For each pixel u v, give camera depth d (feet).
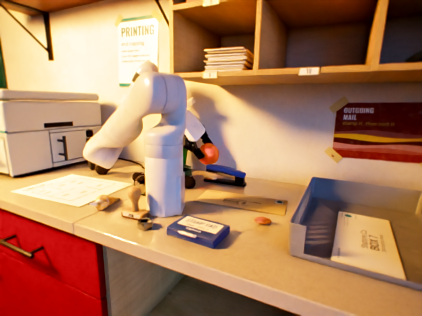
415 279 1.325
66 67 4.376
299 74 1.832
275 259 1.501
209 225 1.774
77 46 4.166
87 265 2.009
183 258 1.497
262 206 2.250
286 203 2.327
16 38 4.841
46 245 2.228
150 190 2.011
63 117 3.382
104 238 1.778
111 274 2.038
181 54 2.376
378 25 1.585
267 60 2.155
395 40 2.332
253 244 1.657
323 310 1.167
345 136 2.675
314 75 1.937
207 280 1.437
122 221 1.947
